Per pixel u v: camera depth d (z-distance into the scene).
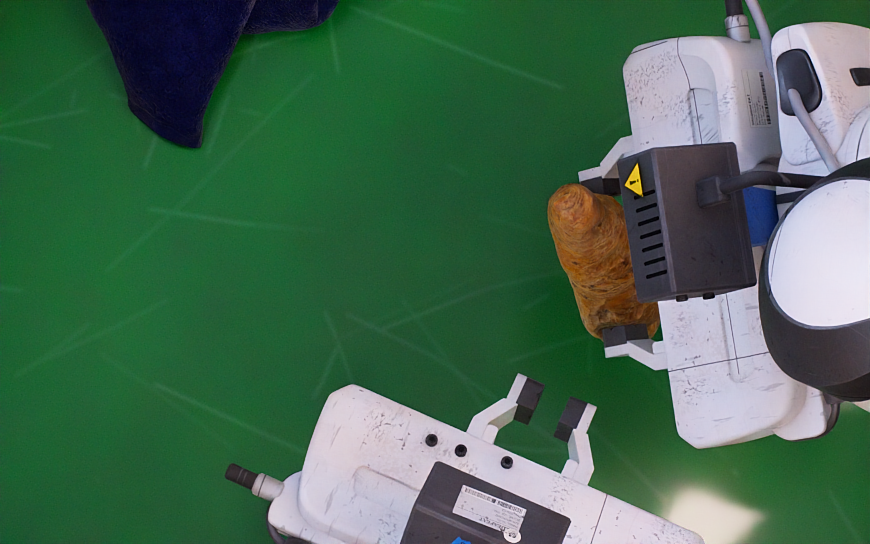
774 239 1.061
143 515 1.573
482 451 1.250
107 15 1.568
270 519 1.235
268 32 1.594
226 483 1.575
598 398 1.581
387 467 1.240
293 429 1.579
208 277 1.588
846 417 1.580
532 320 1.586
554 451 1.578
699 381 1.255
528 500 1.142
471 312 1.586
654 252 1.148
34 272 1.589
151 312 1.586
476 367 1.583
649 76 1.269
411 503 1.236
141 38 1.568
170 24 1.571
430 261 1.590
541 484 1.245
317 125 1.598
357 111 1.599
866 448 1.578
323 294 1.587
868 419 1.580
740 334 1.240
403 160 1.596
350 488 1.233
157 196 1.594
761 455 1.577
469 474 1.145
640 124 1.274
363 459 1.241
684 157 1.150
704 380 1.252
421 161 1.596
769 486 1.575
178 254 1.590
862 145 1.159
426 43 1.604
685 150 1.151
